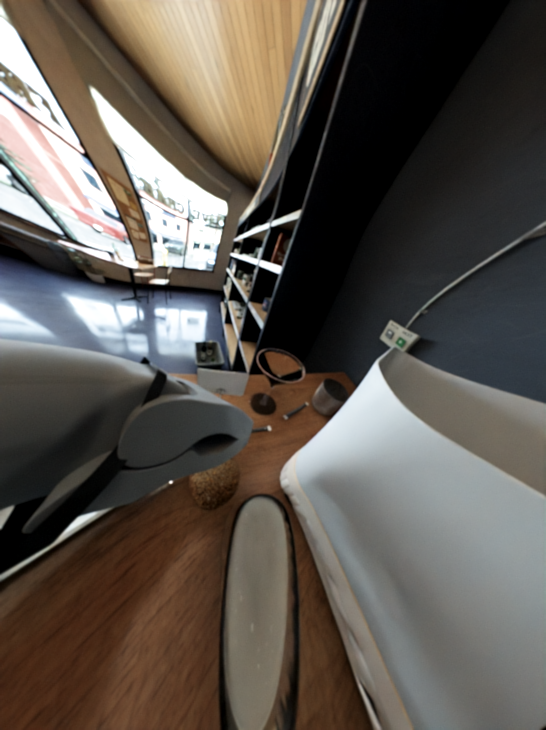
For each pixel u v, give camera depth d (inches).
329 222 19.55
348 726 5.85
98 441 2.16
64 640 5.42
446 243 14.33
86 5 72.93
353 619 5.06
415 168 17.61
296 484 6.80
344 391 17.70
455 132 15.97
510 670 2.67
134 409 2.48
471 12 15.19
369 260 21.55
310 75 18.09
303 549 7.23
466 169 14.72
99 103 80.02
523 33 14.84
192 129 83.70
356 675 5.93
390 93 15.16
